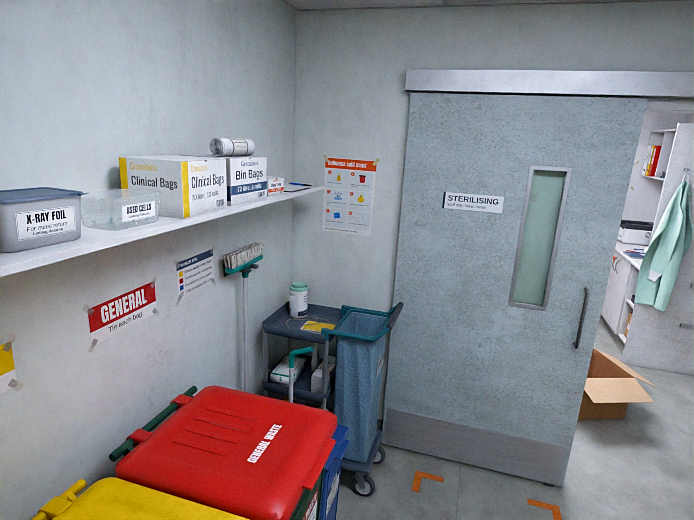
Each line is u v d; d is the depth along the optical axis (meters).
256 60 2.014
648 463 2.735
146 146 1.423
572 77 1.995
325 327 2.260
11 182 1.027
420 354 2.548
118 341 1.412
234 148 1.544
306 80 2.420
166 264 1.590
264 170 1.690
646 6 1.918
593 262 2.167
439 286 2.419
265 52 2.084
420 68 2.239
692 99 1.950
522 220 2.211
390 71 2.284
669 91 1.905
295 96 2.459
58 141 1.127
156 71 1.425
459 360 2.489
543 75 2.026
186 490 1.199
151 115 1.428
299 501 1.333
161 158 1.279
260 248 2.100
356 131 2.409
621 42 1.974
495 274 2.317
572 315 2.255
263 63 2.079
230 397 1.605
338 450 1.778
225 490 1.192
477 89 2.119
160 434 1.391
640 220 5.105
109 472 1.446
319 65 2.381
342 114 2.408
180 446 1.350
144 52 1.366
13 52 0.995
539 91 2.046
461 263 2.354
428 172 2.290
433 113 2.214
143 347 1.528
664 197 3.611
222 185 1.442
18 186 1.044
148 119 1.417
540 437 2.460
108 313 1.354
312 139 2.490
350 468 2.298
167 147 1.519
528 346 2.358
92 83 1.202
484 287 2.350
